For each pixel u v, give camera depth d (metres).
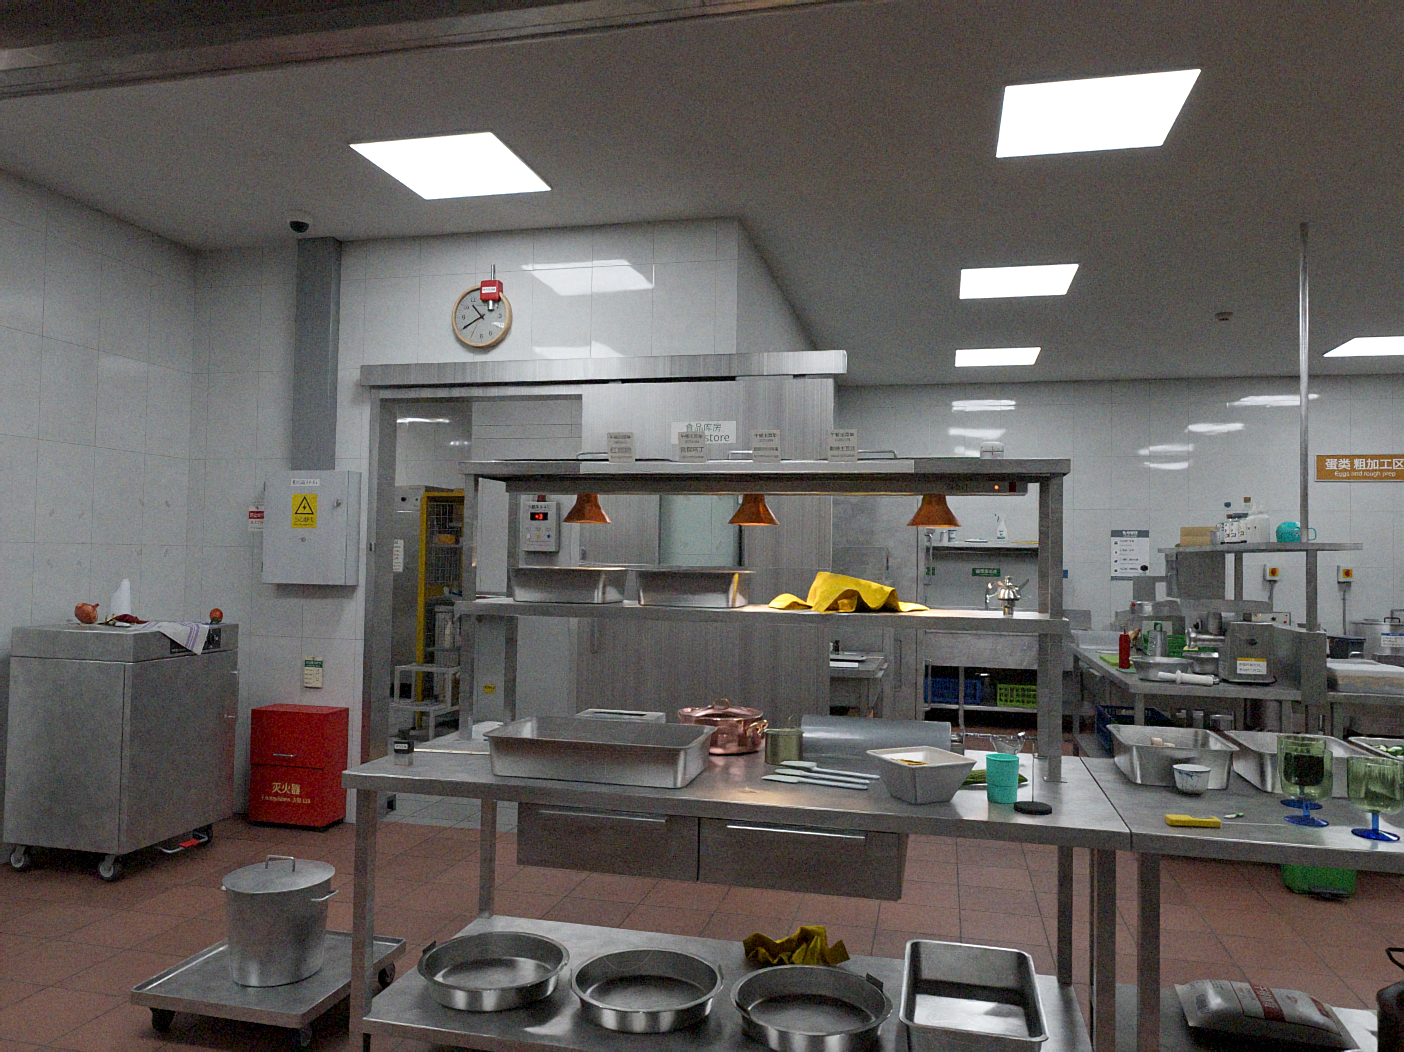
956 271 5.407
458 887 4.019
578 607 2.779
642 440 4.587
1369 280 5.438
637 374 4.586
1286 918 3.833
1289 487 8.165
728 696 4.451
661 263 4.667
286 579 4.933
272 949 2.803
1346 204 4.308
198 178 4.244
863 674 4.925
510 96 3.431
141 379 4.920
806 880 2.187
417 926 3.592
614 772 2.359
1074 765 2.685
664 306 4.656
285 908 2.811
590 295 4.744
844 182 4.159
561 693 7.351
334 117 3.622
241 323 5.191
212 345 5.228
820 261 5.269
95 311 4.649
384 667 5.043
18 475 4.271
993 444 2.678
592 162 3.995
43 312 4.381
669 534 4.612
